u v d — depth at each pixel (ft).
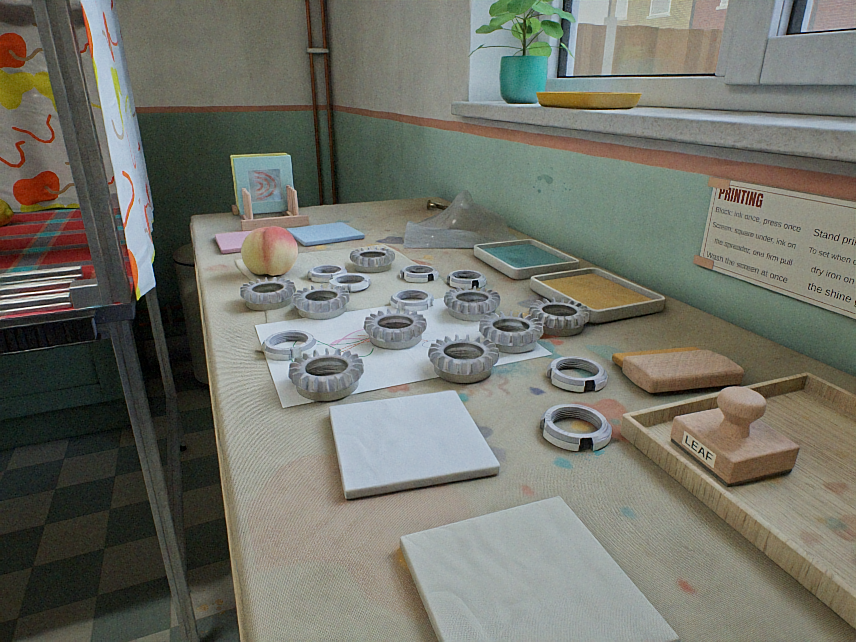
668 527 1.273
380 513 1.313
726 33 2.854
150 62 6.988
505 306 2.528
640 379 1.832
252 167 3.967
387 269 2.994
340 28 7.088
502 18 3.524
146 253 3.145
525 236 3.678
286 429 1.631
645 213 2.766
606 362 2.023
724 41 2.871
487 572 1.114
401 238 3.628
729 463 1.357
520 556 1.152
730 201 2.305
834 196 1.942
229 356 2.064
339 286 2.660
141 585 4.651
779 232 2.131
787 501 1.333
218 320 2.376
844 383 1.883
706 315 2.433
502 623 1.009
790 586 1.124
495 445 1.560
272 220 3.841
